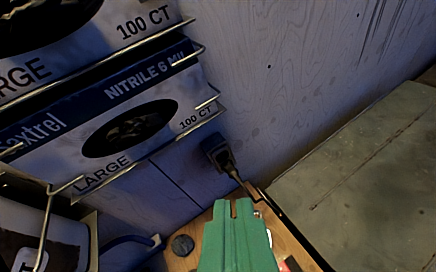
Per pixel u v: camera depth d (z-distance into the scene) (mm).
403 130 600
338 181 547
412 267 387
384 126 629
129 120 214
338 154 605
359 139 621
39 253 222
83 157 219
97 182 248
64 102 179
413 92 694
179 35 221
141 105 221
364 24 495
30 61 151
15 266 201
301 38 400
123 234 457
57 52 156
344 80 615
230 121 430
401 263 396
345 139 635
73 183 221
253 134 509
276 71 417
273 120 523
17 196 268
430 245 402
